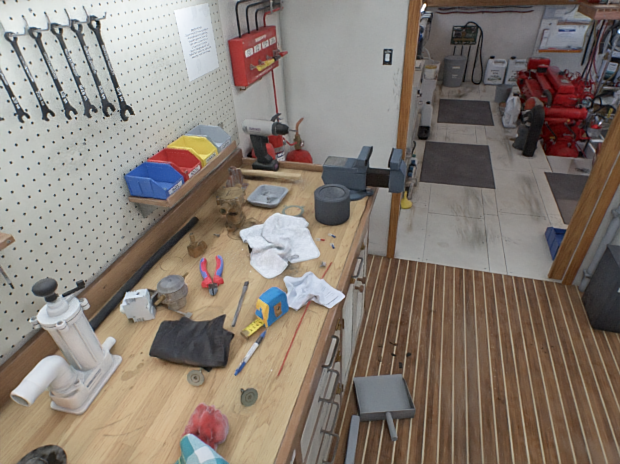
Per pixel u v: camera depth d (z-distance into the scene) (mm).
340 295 1017
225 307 1006
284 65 2032
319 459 1267
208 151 1243
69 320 734
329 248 1188
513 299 2193
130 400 803
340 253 1166
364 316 2138
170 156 1174
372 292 2286
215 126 1297
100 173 955
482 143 3945
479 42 5336
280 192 1472
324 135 2190
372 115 2046
